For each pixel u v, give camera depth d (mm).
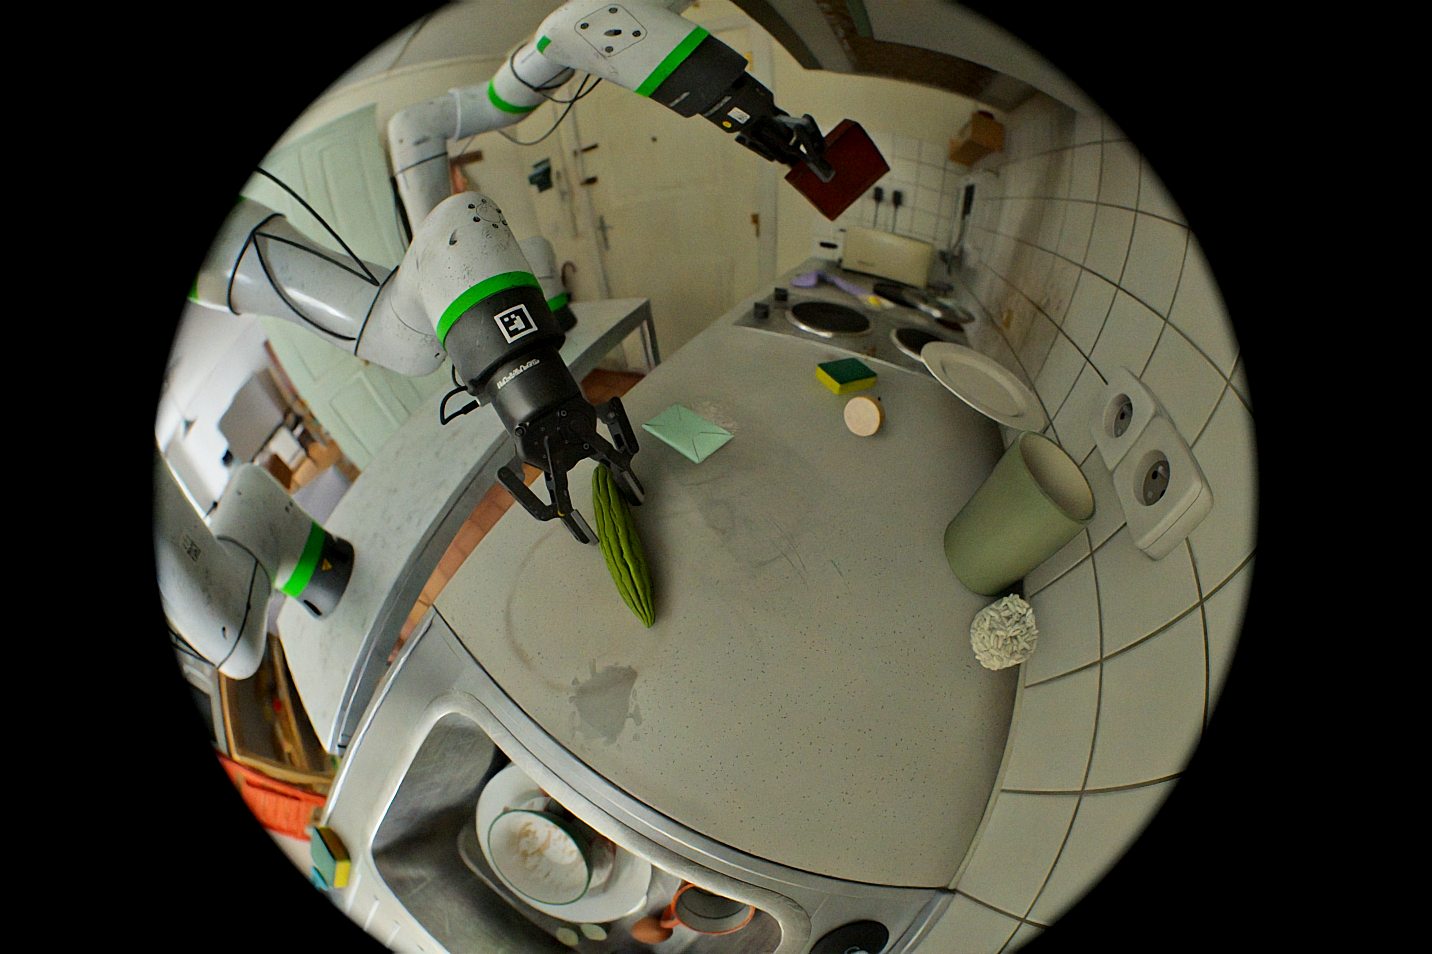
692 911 139
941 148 475
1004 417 256
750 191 978
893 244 755
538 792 259
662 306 1666
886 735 179
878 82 369
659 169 1014
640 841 144
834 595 259
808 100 550
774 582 272
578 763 181
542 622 258
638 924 133
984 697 176
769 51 390
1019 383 303
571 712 208
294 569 189
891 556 275
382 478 421
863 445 369
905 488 324
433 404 562
